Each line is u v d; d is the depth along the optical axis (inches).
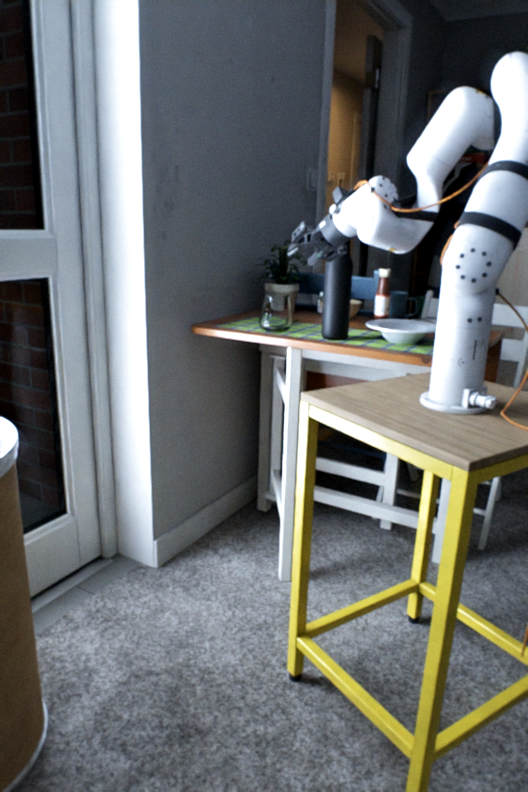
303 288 79.06
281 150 78.95
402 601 64.79
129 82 55.02
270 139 76.08
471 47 130.75
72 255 59.72
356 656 56.18
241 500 84.97
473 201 35.38
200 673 53.47
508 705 44.32
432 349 56.19
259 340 61.18
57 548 64.90
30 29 51.74
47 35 52.50
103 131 58.06
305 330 64.49
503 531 80.55
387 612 62.85
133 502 69.04
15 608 39.78
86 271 61.10
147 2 53.49
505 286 99.26
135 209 58.32
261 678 53.08
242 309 77.38
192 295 67.45
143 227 58.51
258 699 50.65
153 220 59.58
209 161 65.83
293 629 51.16
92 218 60.05
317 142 87.54
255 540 76.75
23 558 41.46
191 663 54.68
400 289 135.51
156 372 64.25
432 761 39.72
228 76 66.06
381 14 102.36
